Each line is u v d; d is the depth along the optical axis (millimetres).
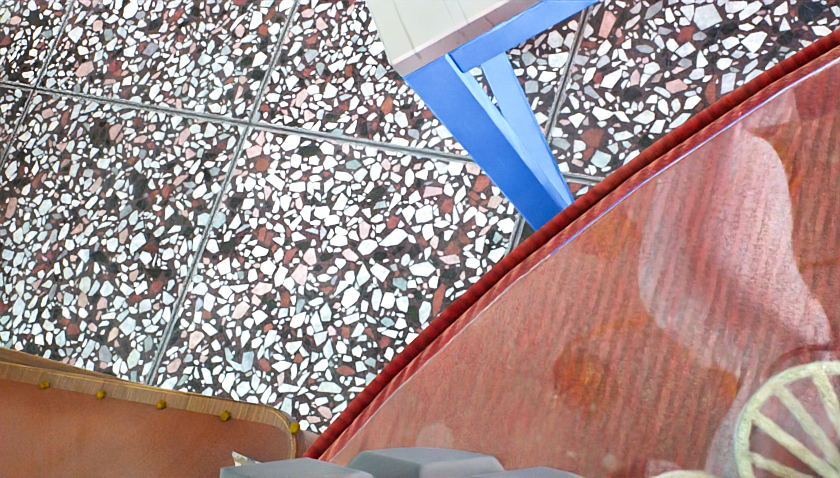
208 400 631
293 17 1311
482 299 253
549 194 686
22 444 649
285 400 1120
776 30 1039
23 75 1485
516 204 683
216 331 1190
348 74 1243
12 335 1317
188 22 1385
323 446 264
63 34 1480
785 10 1042
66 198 1363
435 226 1120
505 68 913
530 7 509
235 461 595
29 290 1332
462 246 1098
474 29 506
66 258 1325
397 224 1141
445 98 550
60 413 659
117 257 1291
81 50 1453
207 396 633
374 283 1126
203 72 1342
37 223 1369
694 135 246
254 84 1298
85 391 672
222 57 1337
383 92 1212
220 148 1284
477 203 1109
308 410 1105
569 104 1105
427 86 535
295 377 1125
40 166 1404
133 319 1246
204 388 1169
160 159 1319
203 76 1339
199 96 1330
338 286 1144
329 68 1258
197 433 615
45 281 1326
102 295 1279
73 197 1358
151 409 643
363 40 1252
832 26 1016
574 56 1124
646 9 1108
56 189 1376
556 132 1100
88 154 1375
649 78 1078
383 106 1205
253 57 1315
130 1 1447
